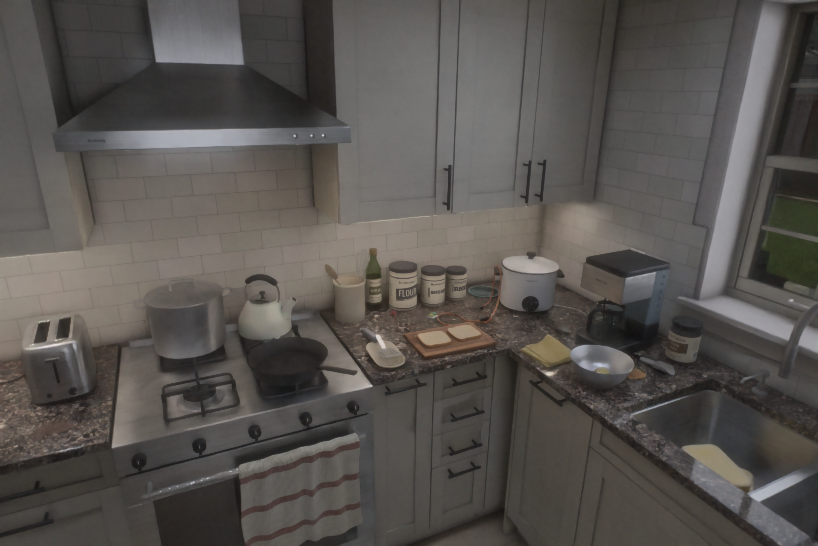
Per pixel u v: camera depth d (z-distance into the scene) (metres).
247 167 1.950
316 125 1.528
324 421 1.677
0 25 1.286
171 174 1.846
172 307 1.710
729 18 1.676
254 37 1.824
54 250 1.479
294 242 2.120
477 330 2.023
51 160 1.410
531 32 1.917
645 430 1.489
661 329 2.081
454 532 2.283
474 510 2.240
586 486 1.736
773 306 1.830
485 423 2.101
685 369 1.820
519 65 1.947
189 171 1.868
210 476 1.496
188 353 1.778
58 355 1.531
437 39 1.779
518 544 2.227
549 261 2.282
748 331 1.728
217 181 1.920
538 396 1.923
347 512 1.749
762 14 1.601
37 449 1.377
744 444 1.683
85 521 1.518
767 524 1.170
